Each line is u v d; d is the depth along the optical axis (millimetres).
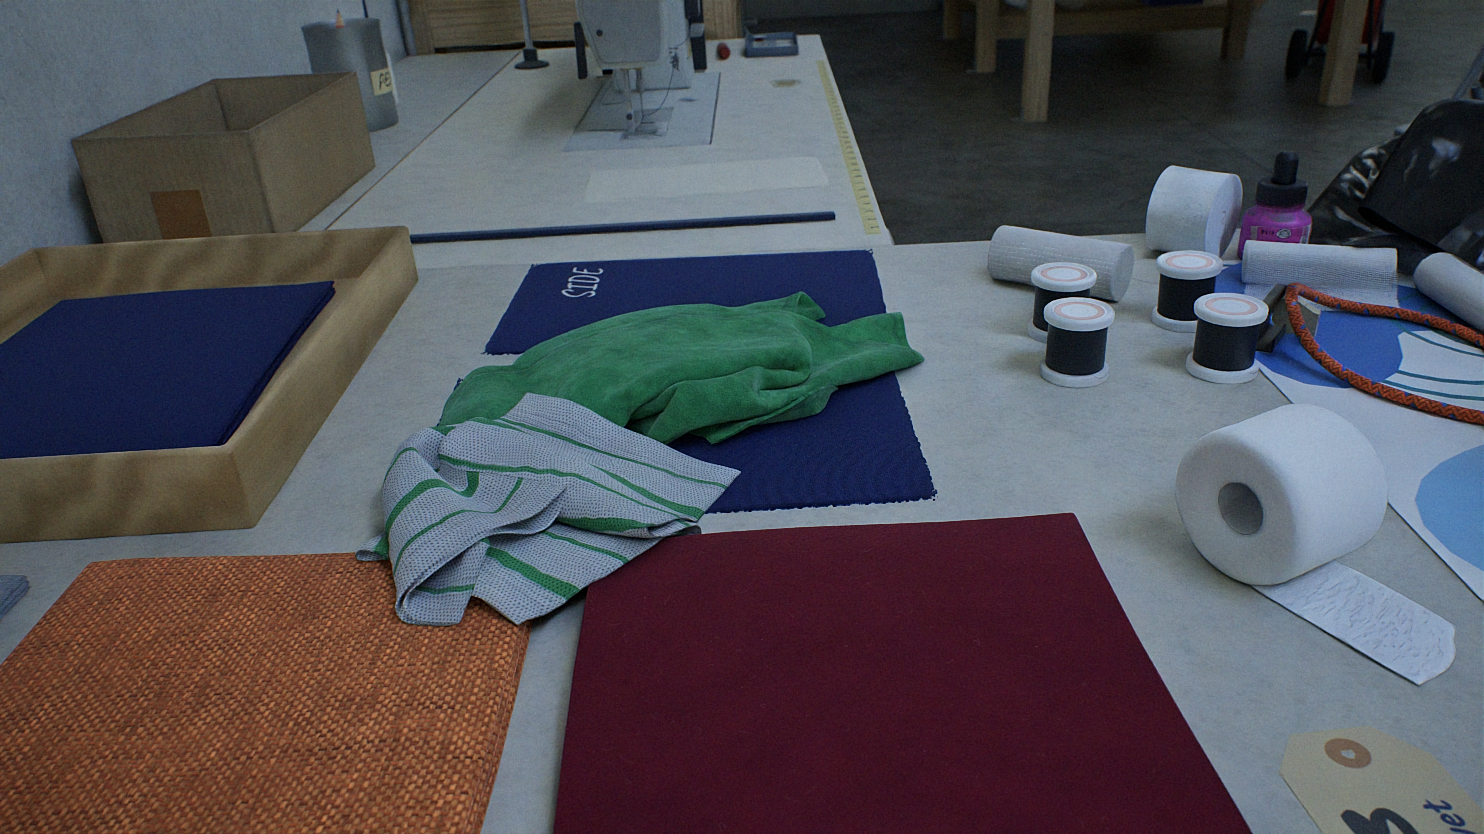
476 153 1384
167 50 1271
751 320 759
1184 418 680
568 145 1392
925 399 721
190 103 1247
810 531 560
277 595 543
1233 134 4300
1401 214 842
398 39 2082
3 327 900
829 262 960
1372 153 916
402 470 590
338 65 1481
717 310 777
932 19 7315
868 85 5506
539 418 674
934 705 446
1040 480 625
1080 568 523
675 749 431
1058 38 6419
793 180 1198
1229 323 700
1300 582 528
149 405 727
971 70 5679
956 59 6002
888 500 613
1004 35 5584
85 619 530
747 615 502
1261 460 498
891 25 7179
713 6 2106
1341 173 931
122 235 1080
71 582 585
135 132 1139
